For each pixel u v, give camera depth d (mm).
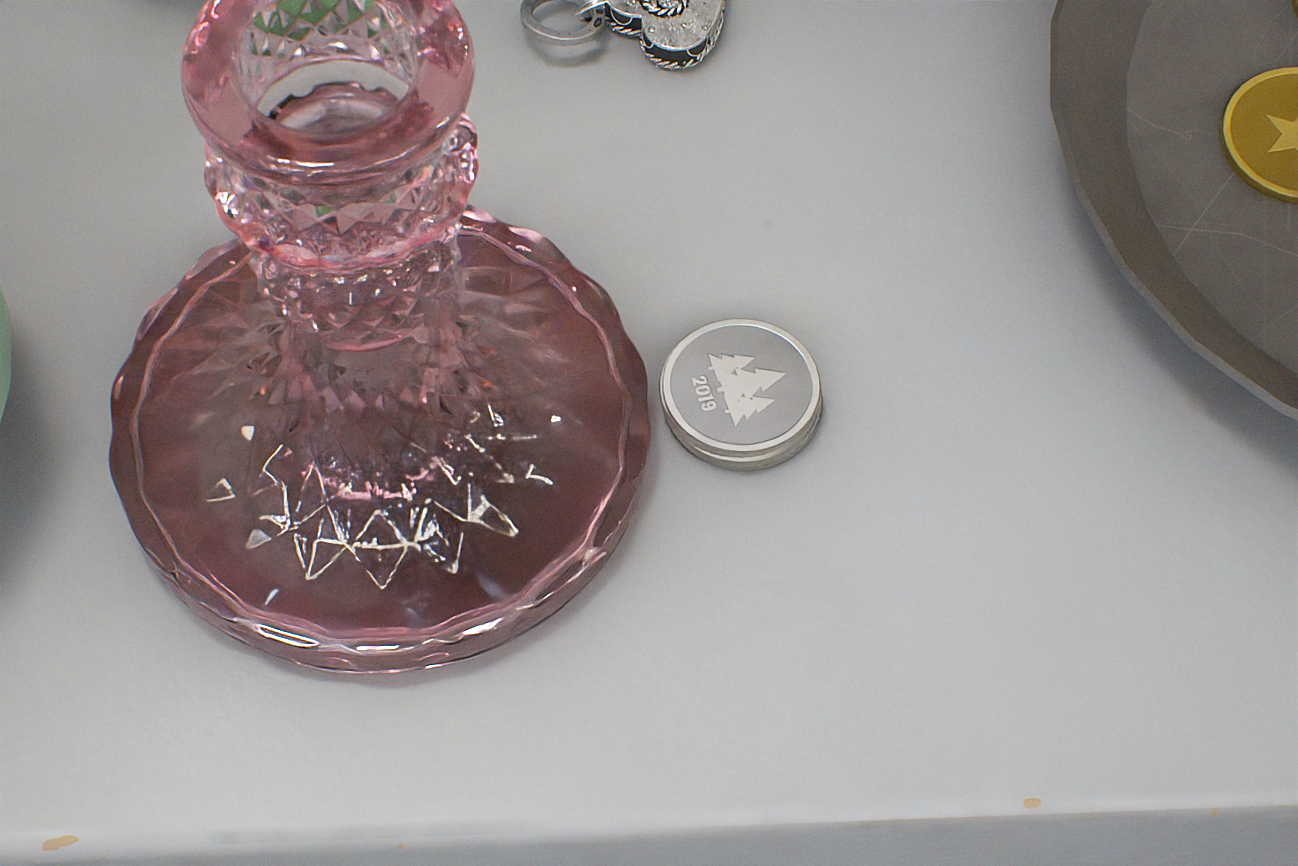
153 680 437
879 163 482
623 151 483
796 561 448
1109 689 439
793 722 435
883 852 439
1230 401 462
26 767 430
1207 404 462
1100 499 453
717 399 453
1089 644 442
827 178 481
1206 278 468
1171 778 432
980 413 460
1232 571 448
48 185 478
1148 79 486
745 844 433
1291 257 470
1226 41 490
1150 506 453
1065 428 459
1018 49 493
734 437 450
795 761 432
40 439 456
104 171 479
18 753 432
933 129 485
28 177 479
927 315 469
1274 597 446
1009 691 438
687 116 486
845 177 481
